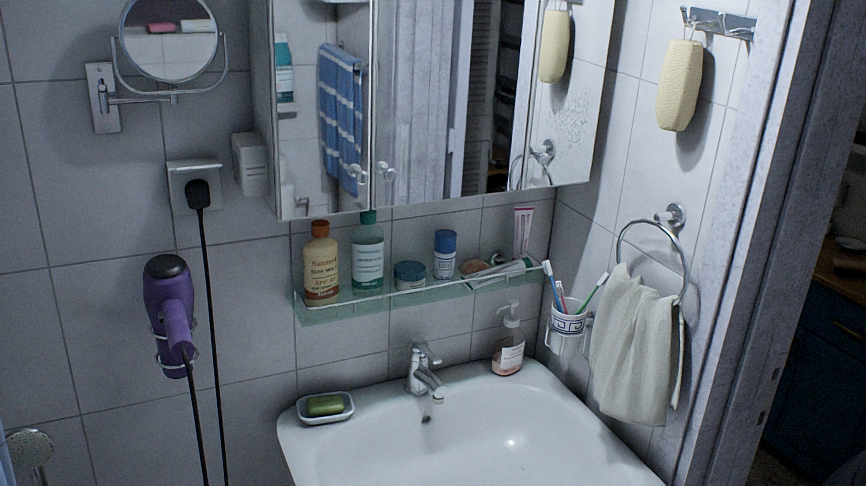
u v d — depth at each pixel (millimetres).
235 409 1356
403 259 1384
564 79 1191
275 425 1413
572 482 1359
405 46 1043
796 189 1009
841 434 2135
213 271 1220
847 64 948
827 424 2178
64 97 1006
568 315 1343
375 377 1475
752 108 984
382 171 1112
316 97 1016
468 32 1078
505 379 1511
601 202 1347
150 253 1159
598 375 1285
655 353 1174
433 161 1145
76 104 1017
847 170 2350
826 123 979
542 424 1469
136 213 1121
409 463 1403
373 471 1365
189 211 1115
